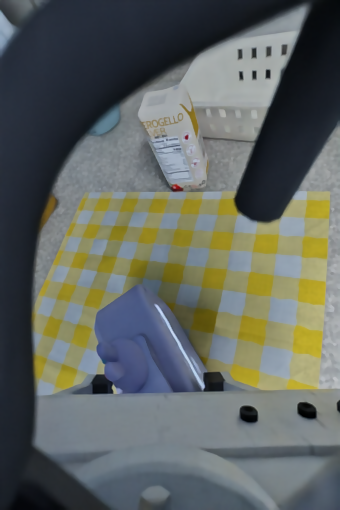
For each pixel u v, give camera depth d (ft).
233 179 0.980
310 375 0.638
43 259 1.124
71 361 0.863
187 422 0.287
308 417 0.294
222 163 1.032
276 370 0.666
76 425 0.282
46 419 0.294
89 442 0.255
